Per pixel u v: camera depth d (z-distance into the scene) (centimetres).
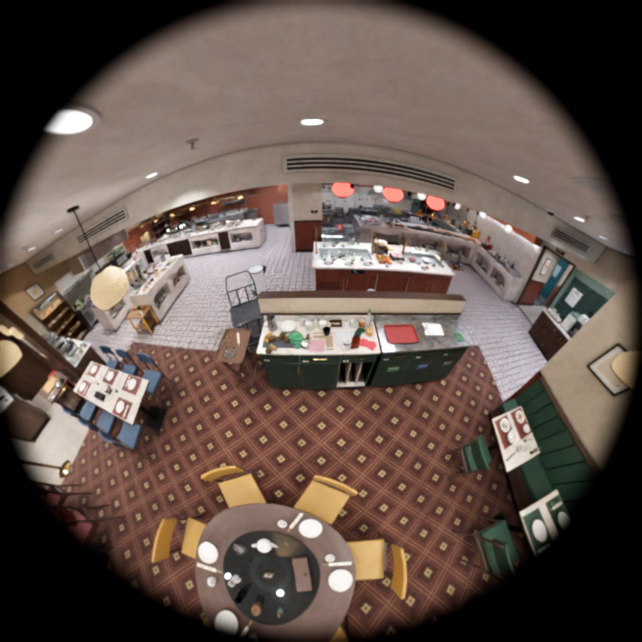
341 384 277.1
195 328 378.8
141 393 182.6
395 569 62.5
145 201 152.1
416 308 242.7
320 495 140.3
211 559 63.9
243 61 14.0
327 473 192.6
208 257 635.5
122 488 122.0
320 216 534.0
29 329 96.0
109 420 161.2
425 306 239.9
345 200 782.5
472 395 246.3
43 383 195.6
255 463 200.1
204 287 491.5
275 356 226.2
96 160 26.7
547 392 124.4
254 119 50.7
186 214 787.9
